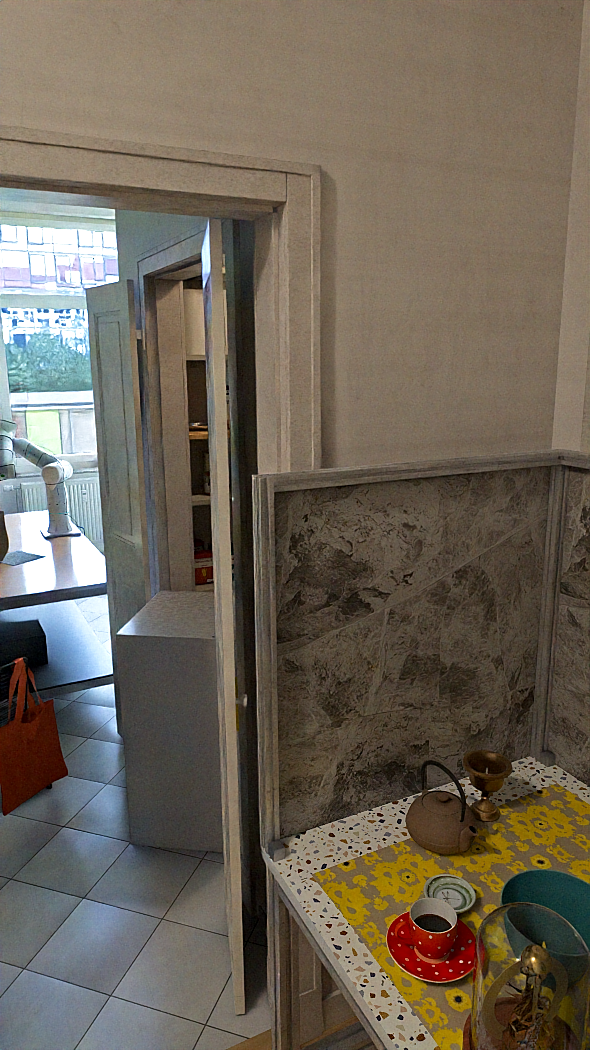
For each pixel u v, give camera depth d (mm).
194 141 1337
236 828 1839
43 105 1214
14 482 6040
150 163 1294
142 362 2800
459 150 1598
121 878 2508
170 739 2534
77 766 3198
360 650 1512
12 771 2800
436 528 1539
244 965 2146
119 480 2993
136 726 2540
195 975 2112
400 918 1273
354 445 1627
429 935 1169
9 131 1181
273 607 1361
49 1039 1917
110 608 3283
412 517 1504
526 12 1606
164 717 2517
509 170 1669
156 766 2566
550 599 1701
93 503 6266
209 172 1345
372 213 1532
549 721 1786
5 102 1188
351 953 1225
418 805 1495
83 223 5902
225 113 1352
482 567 1621
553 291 1802
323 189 1471
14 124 1200
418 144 1549
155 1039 1915
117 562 3132
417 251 1601
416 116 1534
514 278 1738
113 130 1271
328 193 1478
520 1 1593
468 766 1555
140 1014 1988
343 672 1503
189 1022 1963
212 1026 1952
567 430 1851
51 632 4140
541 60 1649
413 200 1571
